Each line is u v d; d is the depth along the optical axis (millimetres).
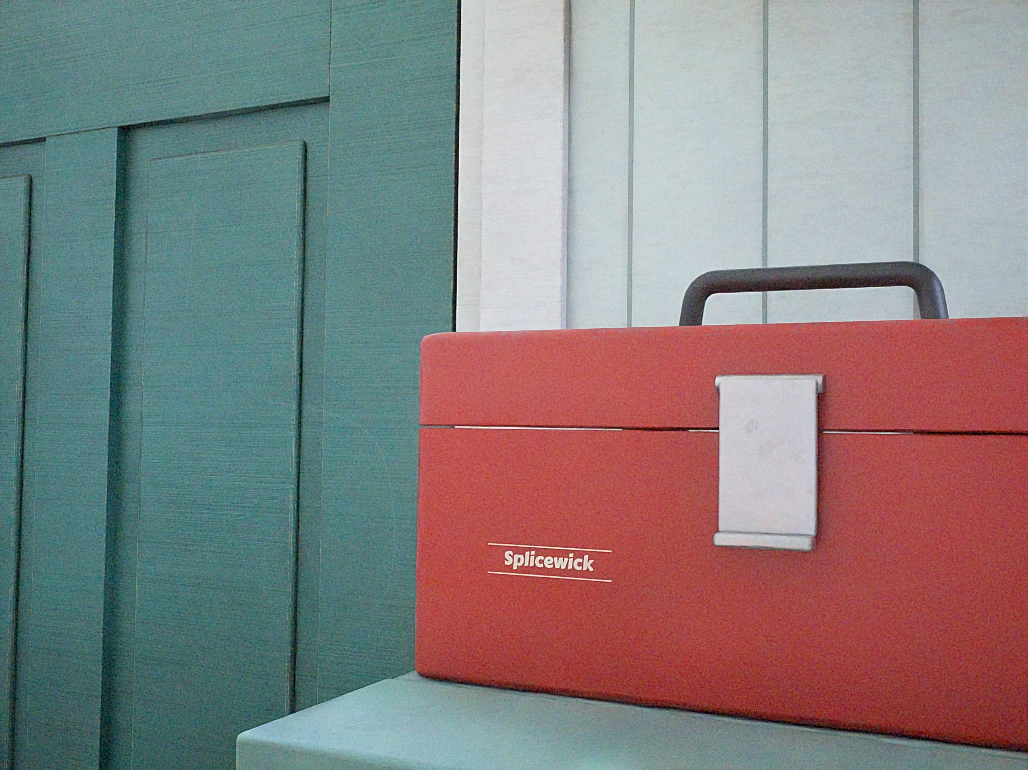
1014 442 421
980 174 685
